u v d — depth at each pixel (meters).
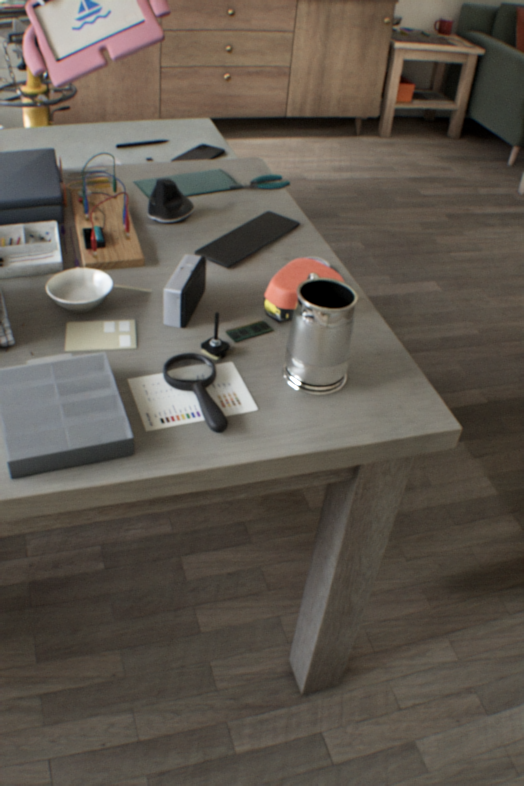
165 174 1.473
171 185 1.265
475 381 2.270
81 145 1.704
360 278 2.699
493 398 2.211
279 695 1.413
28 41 1.383
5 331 0.975
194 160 1.544
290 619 1.554
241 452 0.865
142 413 0.900
